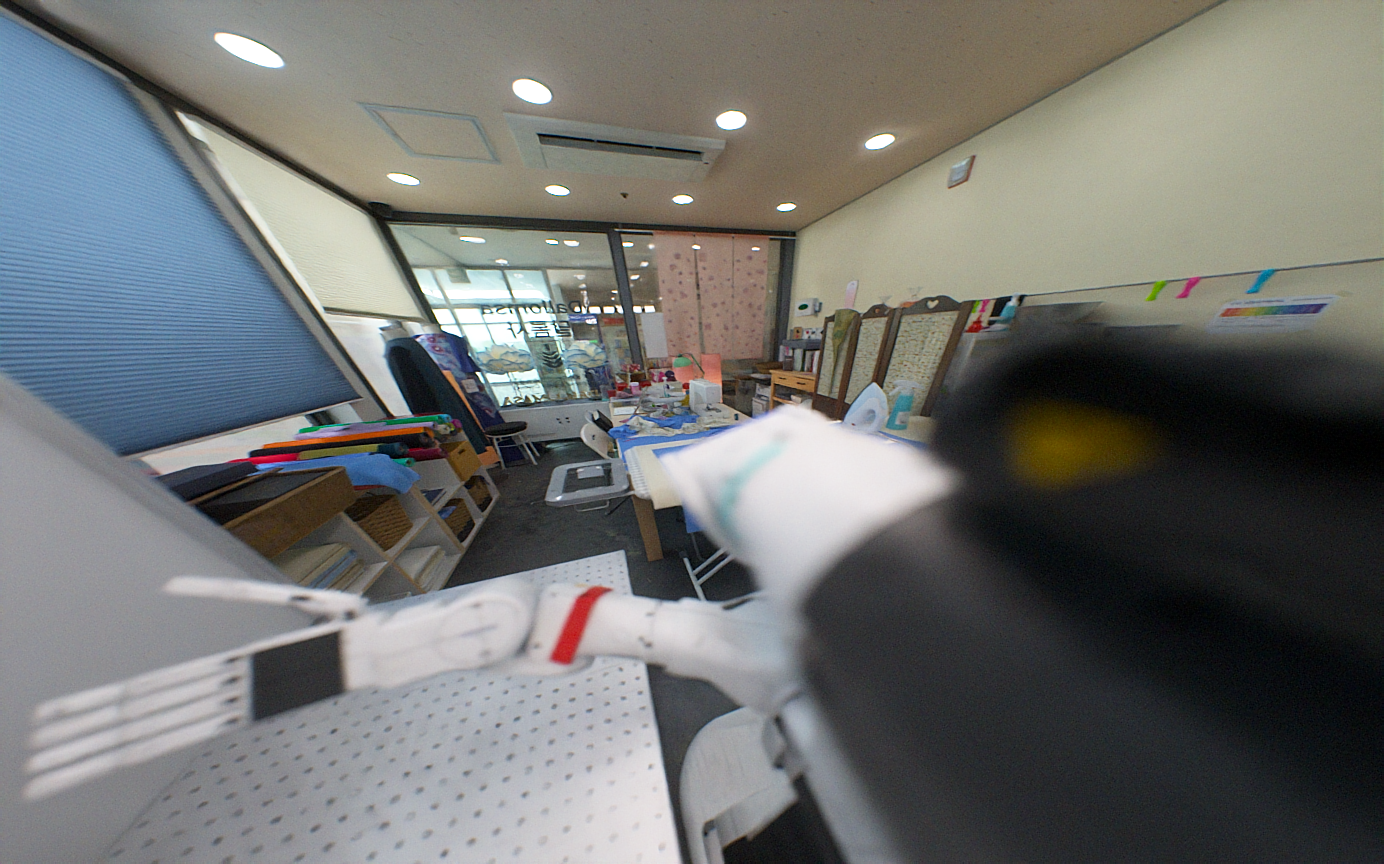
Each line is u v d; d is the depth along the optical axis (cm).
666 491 86.0
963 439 5.9
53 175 88.1
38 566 35.7
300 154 165.0
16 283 78.1
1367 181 90.9
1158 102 118.6
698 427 180.1
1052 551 6.3
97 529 40.3
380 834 35.7
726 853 46.6
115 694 22.8
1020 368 5.3
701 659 30.9
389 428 157.2
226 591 26.5
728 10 100.5
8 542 34.4
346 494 104.8
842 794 15.6
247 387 122.5
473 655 27.7
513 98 133.1
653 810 36.7
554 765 40.9
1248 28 101.0
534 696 49.0
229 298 124.2
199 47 105.6
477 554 173.7
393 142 158.4
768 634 32.9
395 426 158.1
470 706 48.0
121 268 97.0
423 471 178.1
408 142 158.9
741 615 35.6
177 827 36.8
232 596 26.5
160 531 45.6
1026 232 161.3
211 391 111.4
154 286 103.6
